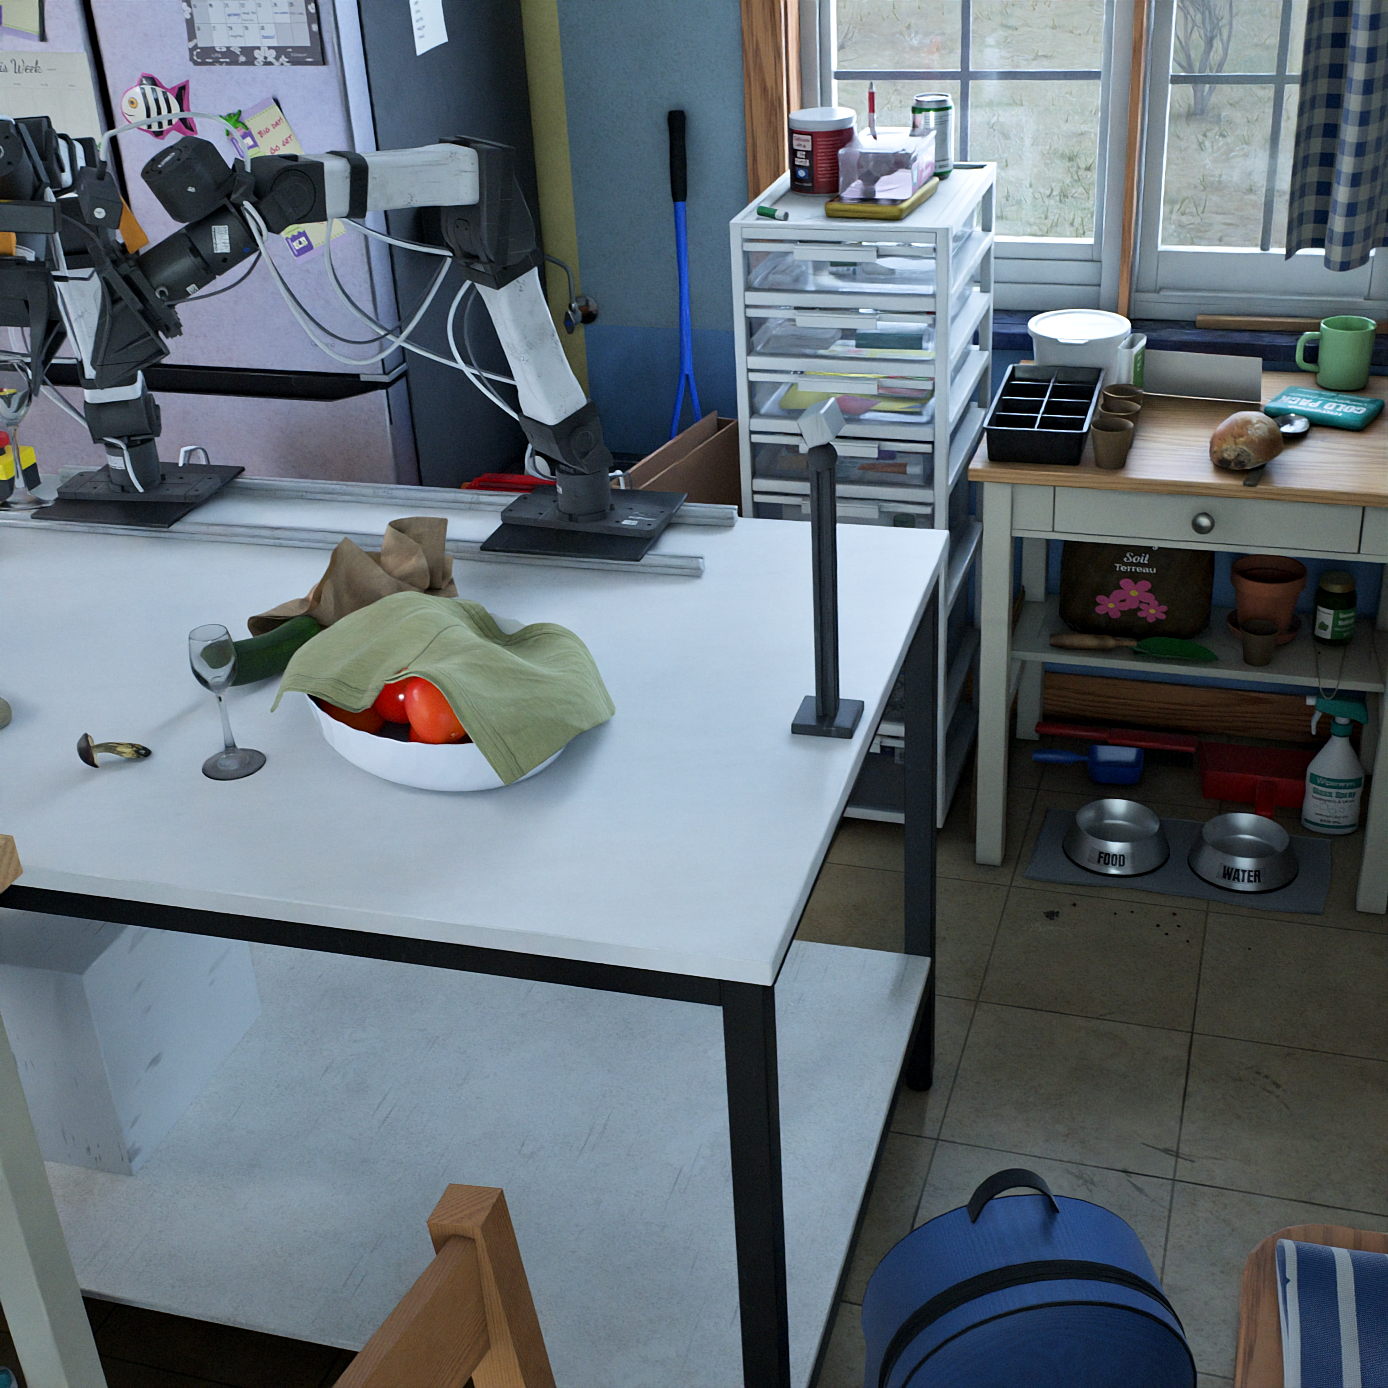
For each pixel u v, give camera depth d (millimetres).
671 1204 2057
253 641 1921
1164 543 2679
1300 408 2768
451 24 2857
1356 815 3029
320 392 2860
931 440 2736
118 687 1949
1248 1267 1248
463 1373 1055
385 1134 2185
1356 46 2642
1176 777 3230
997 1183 1747
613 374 3401
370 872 1609
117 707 1909
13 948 2062
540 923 1527
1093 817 3076
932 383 2691
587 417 2121
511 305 2016
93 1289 1992
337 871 1613
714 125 3127
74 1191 2128
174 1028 2201
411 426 2859
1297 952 2772
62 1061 2084
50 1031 2066
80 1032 2053
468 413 3054
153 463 2352
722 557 2159
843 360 2722
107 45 2645
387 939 1580
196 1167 2153
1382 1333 1185
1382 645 3022
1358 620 3105
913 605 2018
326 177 1820
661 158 3182
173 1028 2199
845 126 2772
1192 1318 2168
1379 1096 2485
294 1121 2214
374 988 2438
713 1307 1922
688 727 1805
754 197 3147
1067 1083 2542
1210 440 2639
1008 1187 1738
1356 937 2797
